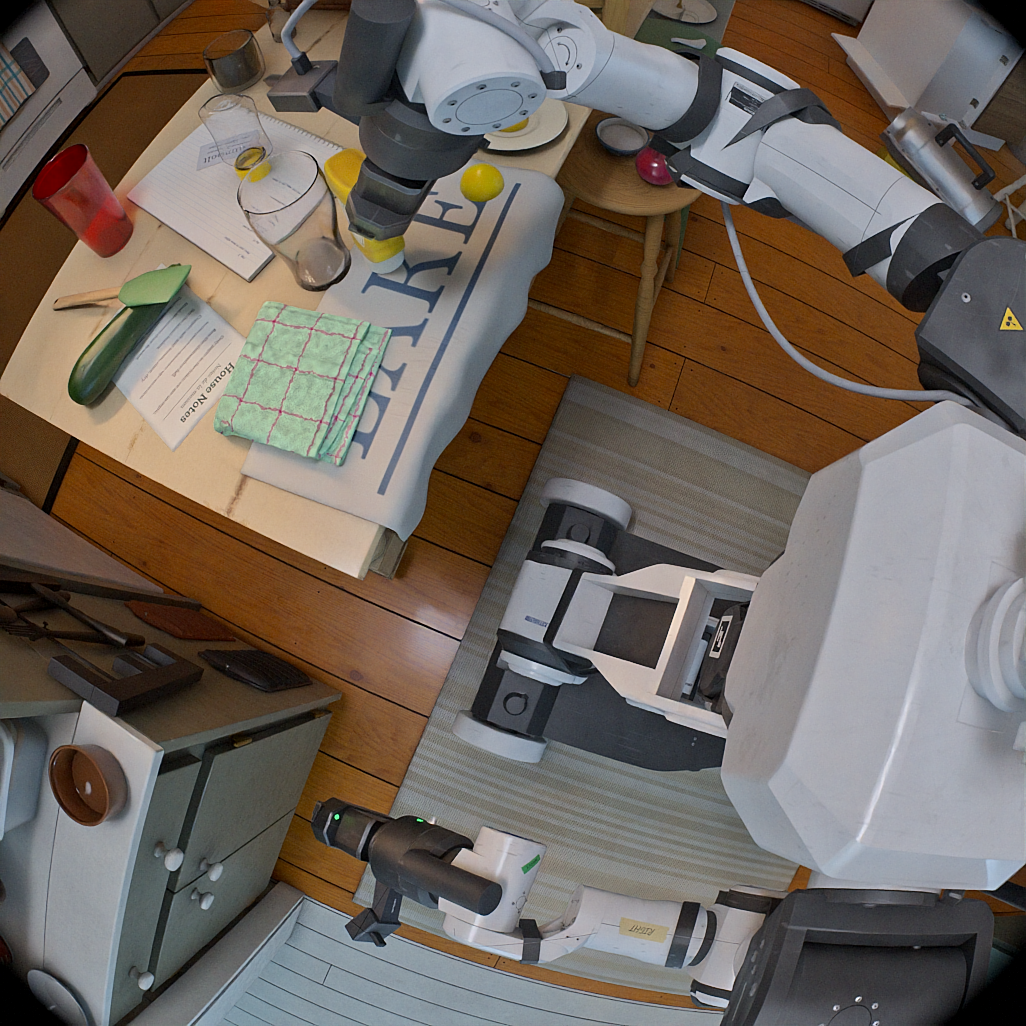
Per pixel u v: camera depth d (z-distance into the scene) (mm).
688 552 1473
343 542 576
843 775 236
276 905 1155
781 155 390
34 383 617
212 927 858
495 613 1443
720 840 1315
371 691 1408
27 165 1704
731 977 409
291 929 1235
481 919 467
